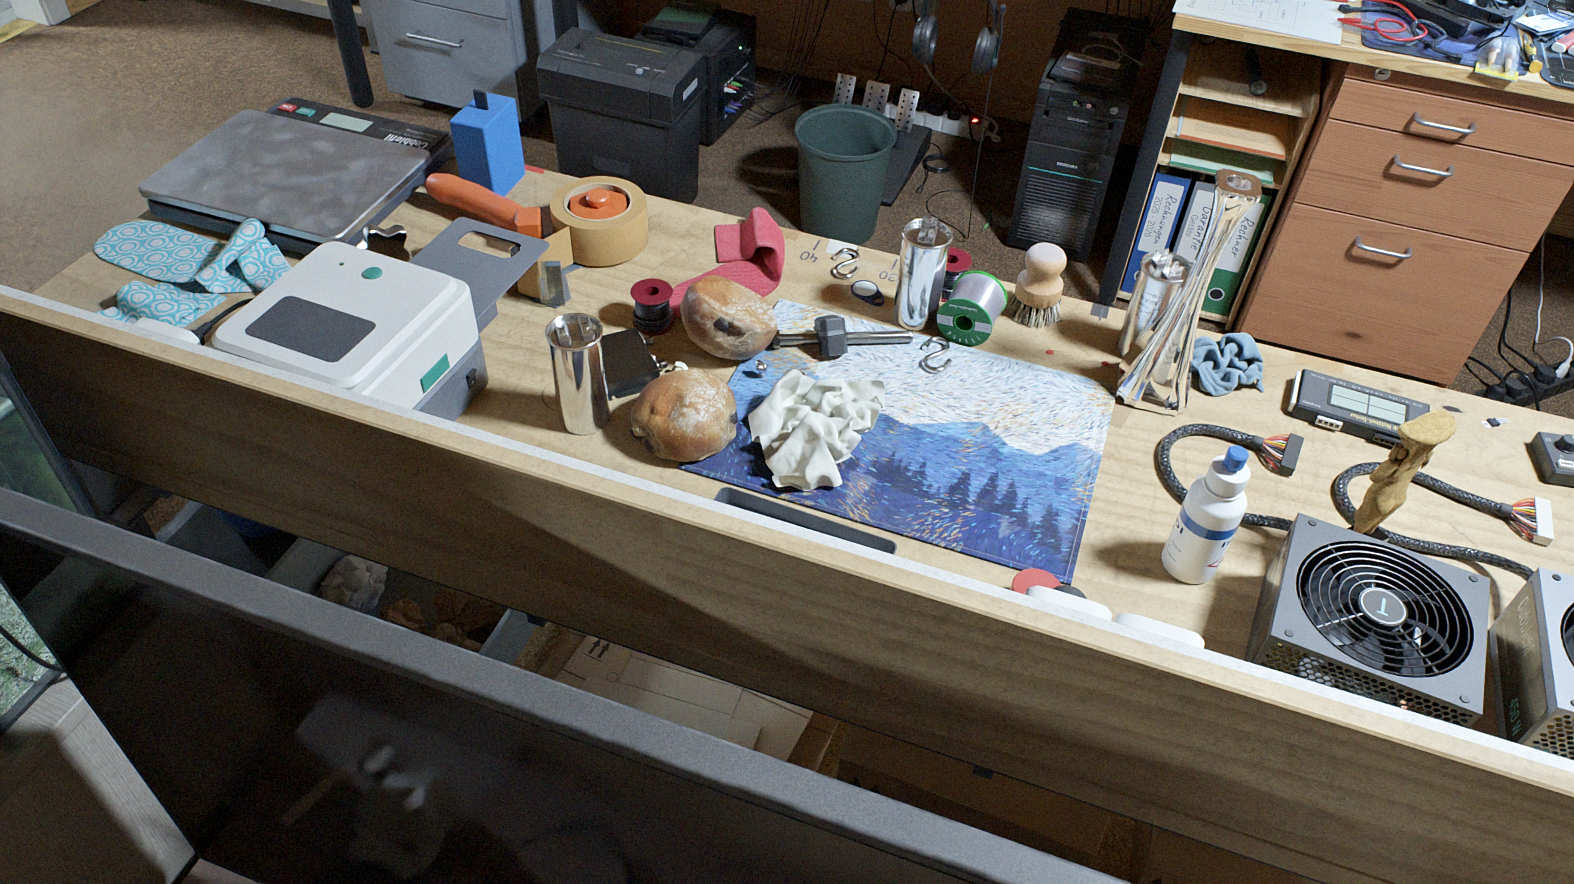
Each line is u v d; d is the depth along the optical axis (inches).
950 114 124.87
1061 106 99.54
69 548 28.34
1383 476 37.12
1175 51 85.97
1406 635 34.35
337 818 34.74
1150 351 44.58
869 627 32.83
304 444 36.87
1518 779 27.78
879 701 35.18
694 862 27.69
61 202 110.37
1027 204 106.95
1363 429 44.88
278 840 38.35
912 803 55.65
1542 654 34.46
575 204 51.00
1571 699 32.86
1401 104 82.11
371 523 38.72
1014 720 33.38
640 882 29.73
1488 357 102.10
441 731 27.75
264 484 39.49
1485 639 34.26
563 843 29.79
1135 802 34.01
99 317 38.25
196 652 29.85
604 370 42.41
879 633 32.85
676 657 37.61
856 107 108.45
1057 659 30.84
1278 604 34.89
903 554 40.09
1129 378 45.48
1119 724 31.78
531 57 118.40
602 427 43.81
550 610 38.42
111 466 42.57
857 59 131.18
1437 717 33.22
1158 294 45.30
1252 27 81.19
